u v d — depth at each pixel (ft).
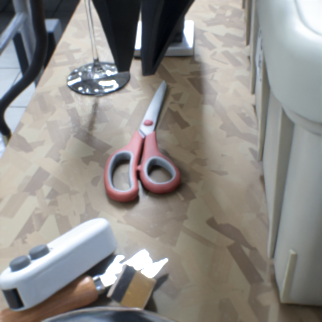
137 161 1.598
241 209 1.451
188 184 1.545
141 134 1.724
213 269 1.292
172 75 2.057
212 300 1.220
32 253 1.156
